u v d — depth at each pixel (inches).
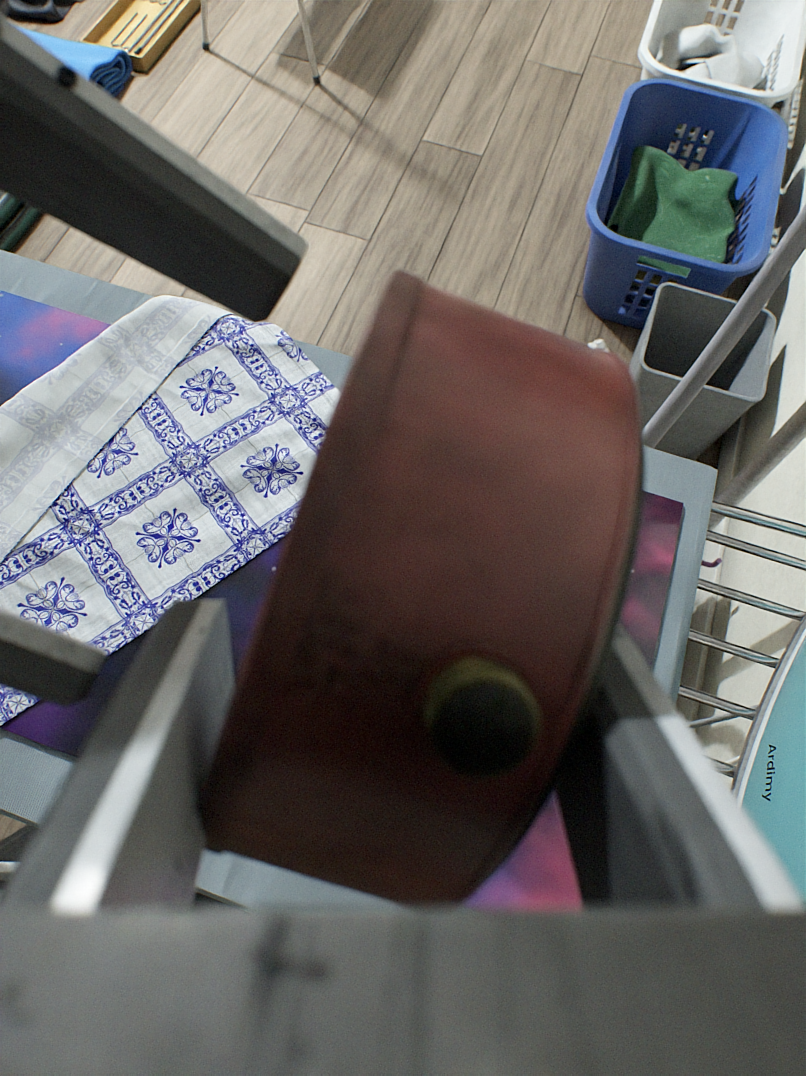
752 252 60.29
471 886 3.63
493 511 3.25
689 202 66.39
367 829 3.49
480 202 74.88
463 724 2.84
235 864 15.77
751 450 56.35
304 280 69.40
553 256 72.00
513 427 3.43
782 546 44.84
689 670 52.52
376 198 74.55
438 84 82.85
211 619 3.92
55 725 16.80
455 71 84.08
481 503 3.25
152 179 4.24
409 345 3.54
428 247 71.88
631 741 3.05
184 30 85.33
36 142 4.21
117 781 2.72
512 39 87.03
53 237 70.53
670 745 3.02
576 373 3.84
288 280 4.69
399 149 77.88
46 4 83.77
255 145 77.28
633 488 3.42
